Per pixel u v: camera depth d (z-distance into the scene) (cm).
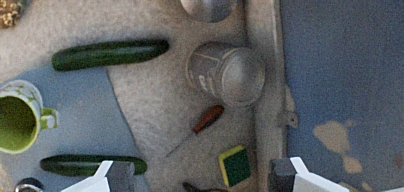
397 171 35.1
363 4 33.4
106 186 11.6
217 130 59.6
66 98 43.1
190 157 58.2
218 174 63.0
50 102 41.8
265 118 59.2
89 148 47.2
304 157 54.6
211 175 62.2
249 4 52.4
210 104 57.0
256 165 68.0
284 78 52.6
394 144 34.9
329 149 47.6
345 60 39.4
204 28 51.9
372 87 36.3
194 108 55.5
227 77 43.4
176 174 57.7
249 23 54.4
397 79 32.1
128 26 45.1
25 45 37.4
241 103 45.3
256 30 53.1
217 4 43.8
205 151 59.6
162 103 52.0
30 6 36.1
